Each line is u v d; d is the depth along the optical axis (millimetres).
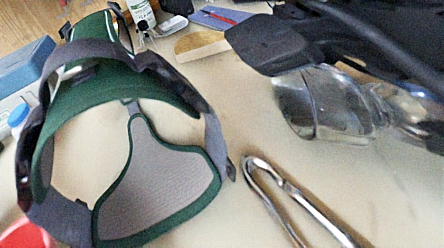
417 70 76
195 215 140
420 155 122
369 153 133
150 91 99
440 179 111
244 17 344
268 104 194
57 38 589
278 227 118
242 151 167
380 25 87
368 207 113
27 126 109
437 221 100
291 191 127
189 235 135
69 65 150
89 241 136
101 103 90
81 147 251
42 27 569
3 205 224
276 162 150
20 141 102
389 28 85
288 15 158
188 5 458
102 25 208
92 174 210
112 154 221
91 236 139
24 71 324
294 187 129
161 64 112
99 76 112
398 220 105
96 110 305
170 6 503
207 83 254
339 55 118
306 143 153
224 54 291
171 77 105
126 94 93
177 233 139
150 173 178
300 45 99
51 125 94
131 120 242
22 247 131
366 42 94
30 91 332
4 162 291
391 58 81
